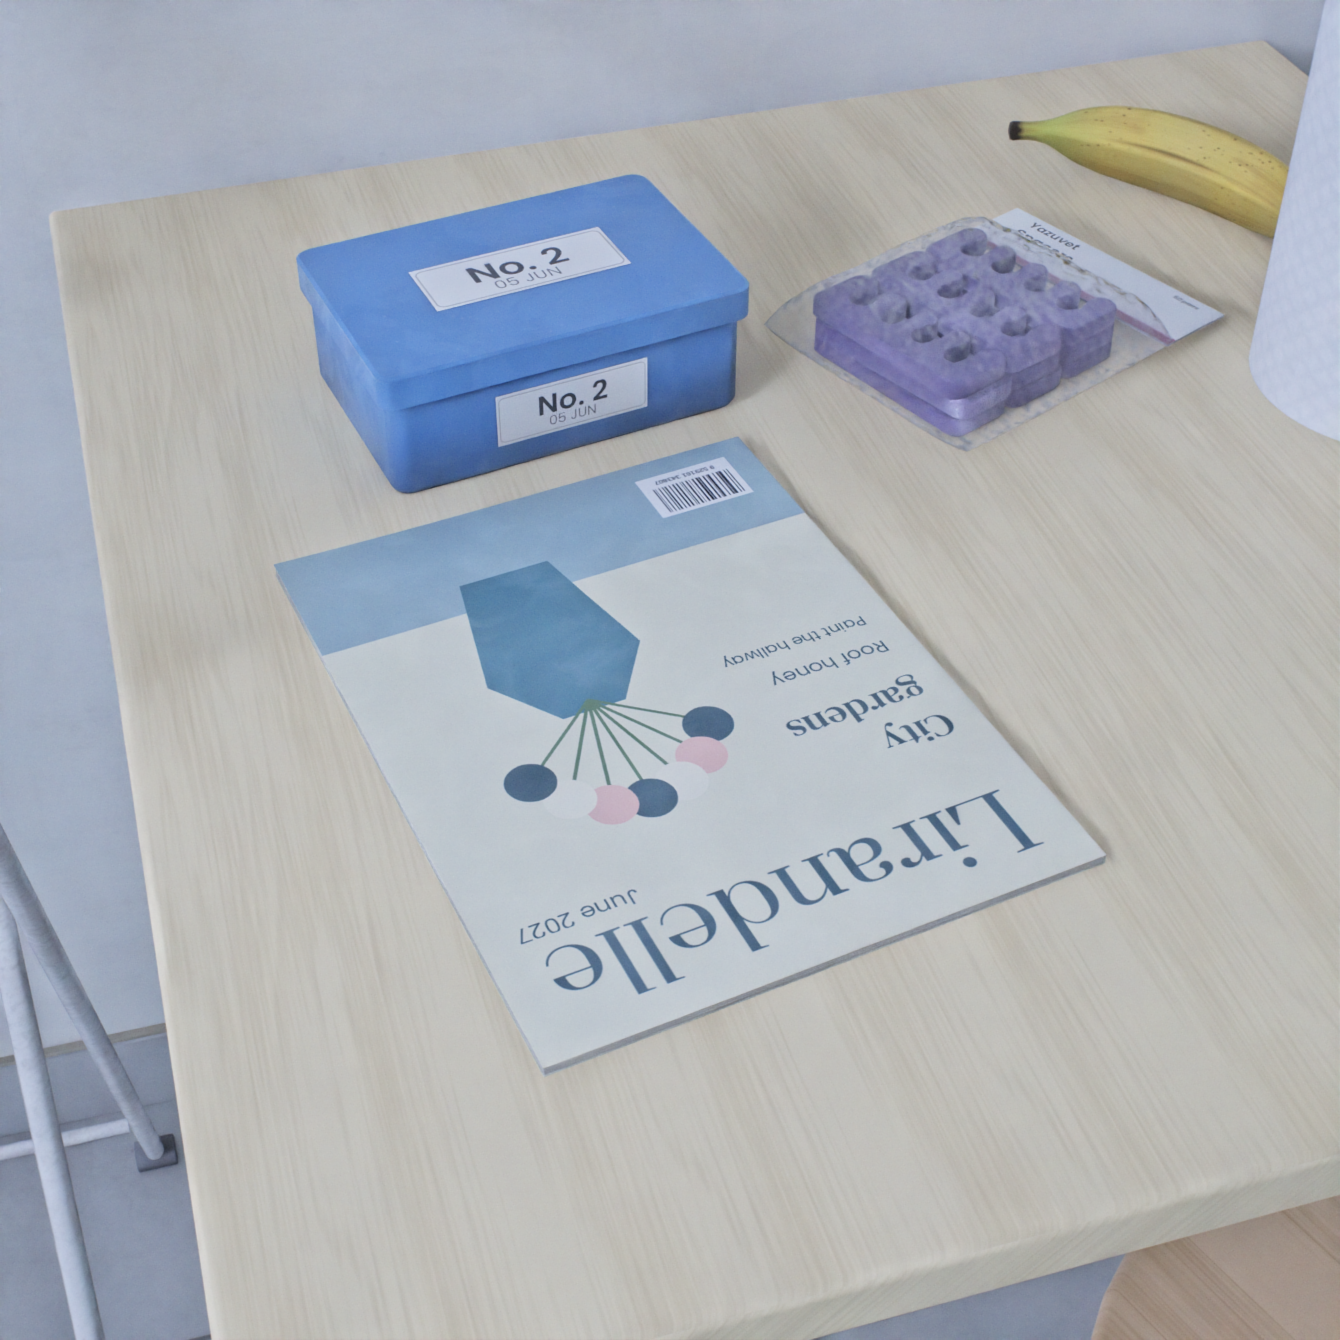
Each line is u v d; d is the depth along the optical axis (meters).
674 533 0.847
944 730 0.757
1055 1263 0.612
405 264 0.899
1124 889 0.702
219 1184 0.615
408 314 0.868
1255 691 0.778
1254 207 1.022
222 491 0.879
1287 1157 0.620
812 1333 0.597
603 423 0.896
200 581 0.833
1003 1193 0.611
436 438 0.862
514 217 0.930
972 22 1.165
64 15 1.028
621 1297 0.585
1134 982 0.671
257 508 0.870
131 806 1.363
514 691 0.774
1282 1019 0.659
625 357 0.880
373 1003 0.667
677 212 0.932
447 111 1.114
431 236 0.917
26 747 1.309
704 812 0.726
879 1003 0.665
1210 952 0.681
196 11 1.044
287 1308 0.584
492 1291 0.587
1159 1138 0.625
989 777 0.738
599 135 1.124
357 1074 0.645
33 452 1.178
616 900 0.695
